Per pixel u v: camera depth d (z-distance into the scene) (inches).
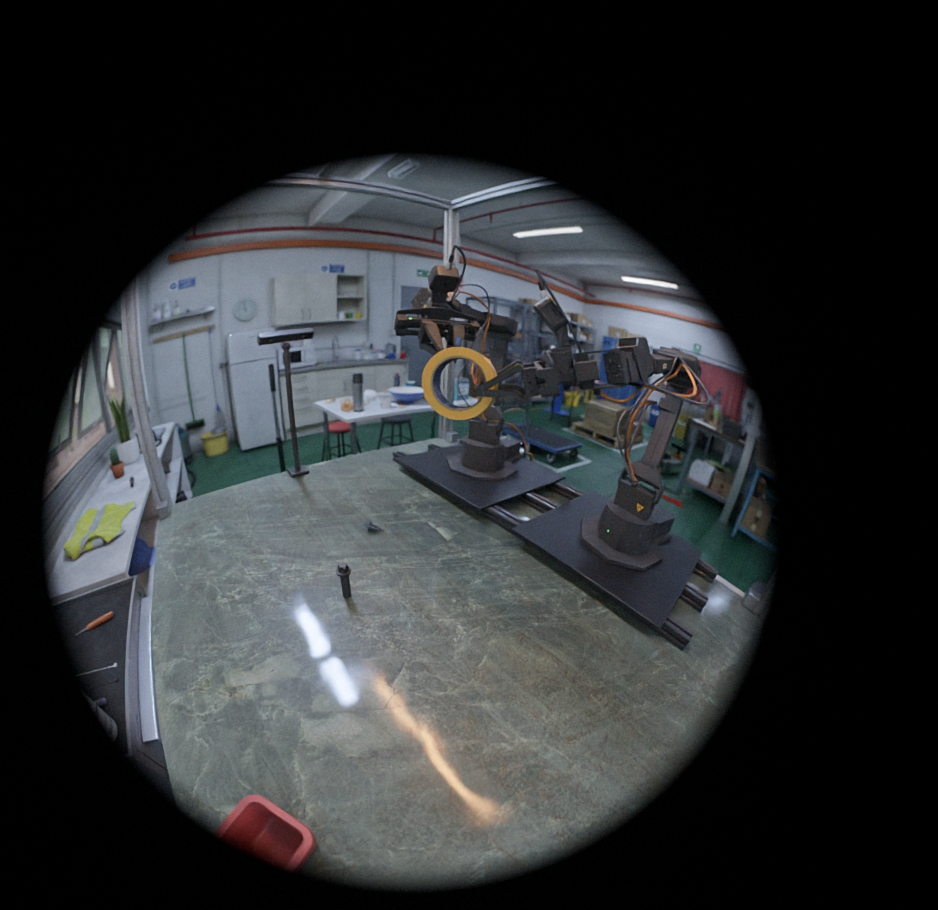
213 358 134.58
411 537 29.31
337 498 35.27
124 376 207.84
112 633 19.34
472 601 22.74
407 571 25.45
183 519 31.33
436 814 10.80
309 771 12.36
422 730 14.70
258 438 145.41
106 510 37.14
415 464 39.66
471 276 185.65
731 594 21.02
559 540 26.54
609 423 164.53
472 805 11.10
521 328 215.06
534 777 12.01
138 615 22.66
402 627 20.74
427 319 20.10
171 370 124.38
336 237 132.67
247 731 13.72
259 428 143.46
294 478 39.71
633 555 24.00
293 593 23.00
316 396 155.51
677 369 17.14
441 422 51.67
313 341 159.57
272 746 13.24
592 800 10.32
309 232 124.01
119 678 16.08
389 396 85.69
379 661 18.44
